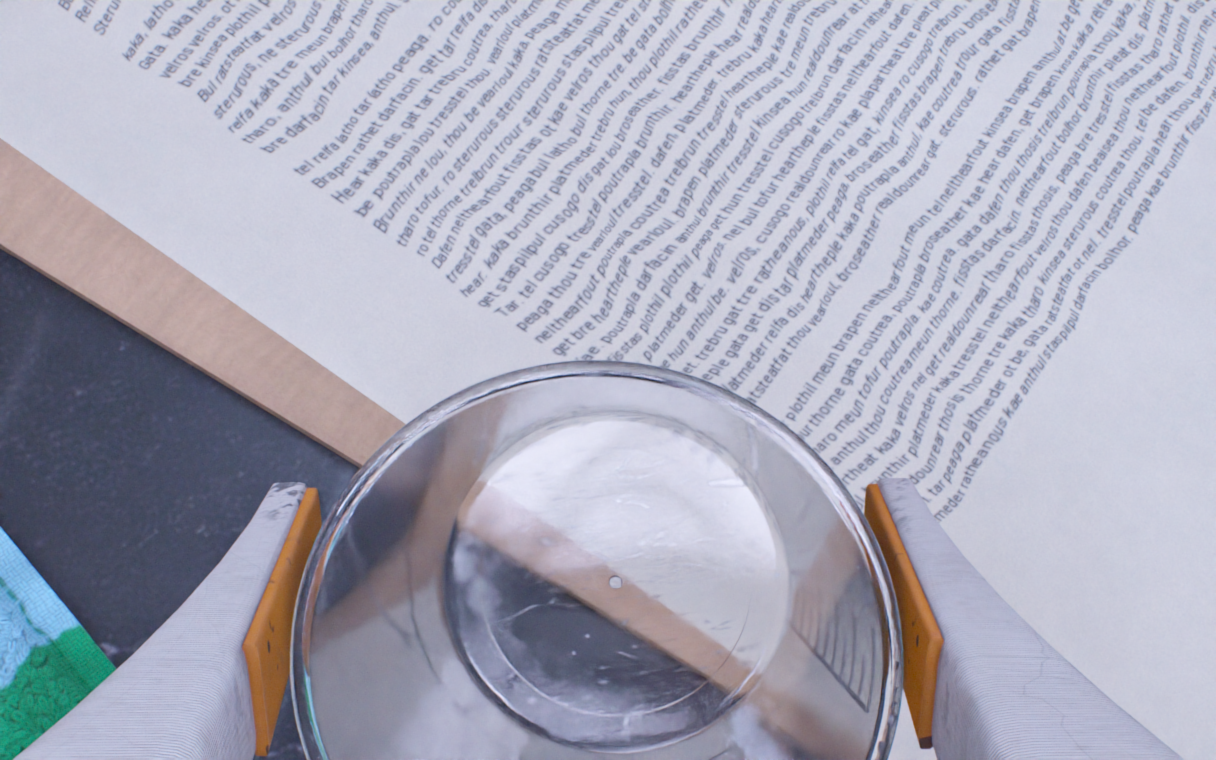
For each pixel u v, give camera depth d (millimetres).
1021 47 336
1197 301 327
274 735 285
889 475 309
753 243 317
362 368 300
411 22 318
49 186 300
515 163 314
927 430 312
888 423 311
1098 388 319
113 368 297
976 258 322
